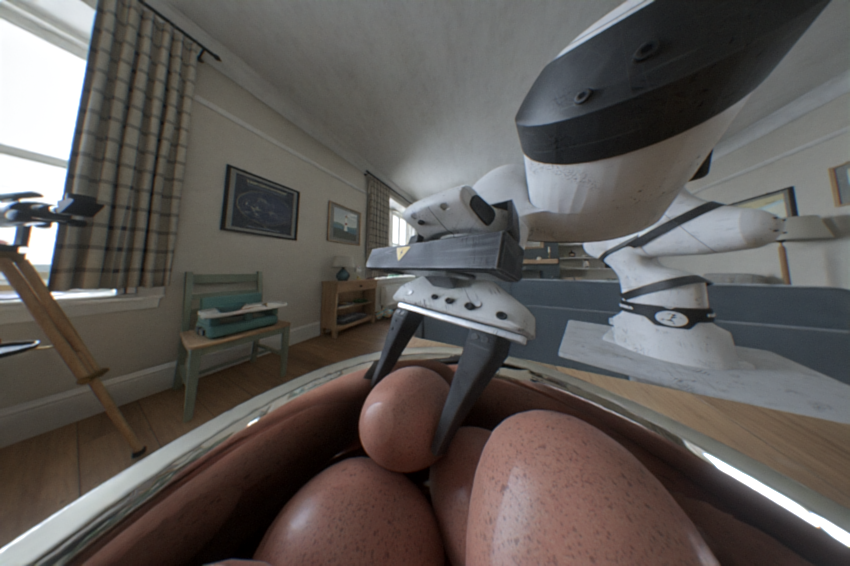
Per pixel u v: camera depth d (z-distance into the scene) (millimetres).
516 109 1637
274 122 1541
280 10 1018
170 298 1036
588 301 1012
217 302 1062
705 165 114
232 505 78
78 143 772
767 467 69
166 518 64
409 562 64
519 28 1089
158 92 937
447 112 1671
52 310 577
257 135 1430
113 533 55
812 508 57
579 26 1079
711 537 68
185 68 1042
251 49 1199
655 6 63
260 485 87
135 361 932
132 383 913
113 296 869
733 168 2052
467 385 91
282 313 1557
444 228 143
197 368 821
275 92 1471
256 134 1424
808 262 1568
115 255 823
